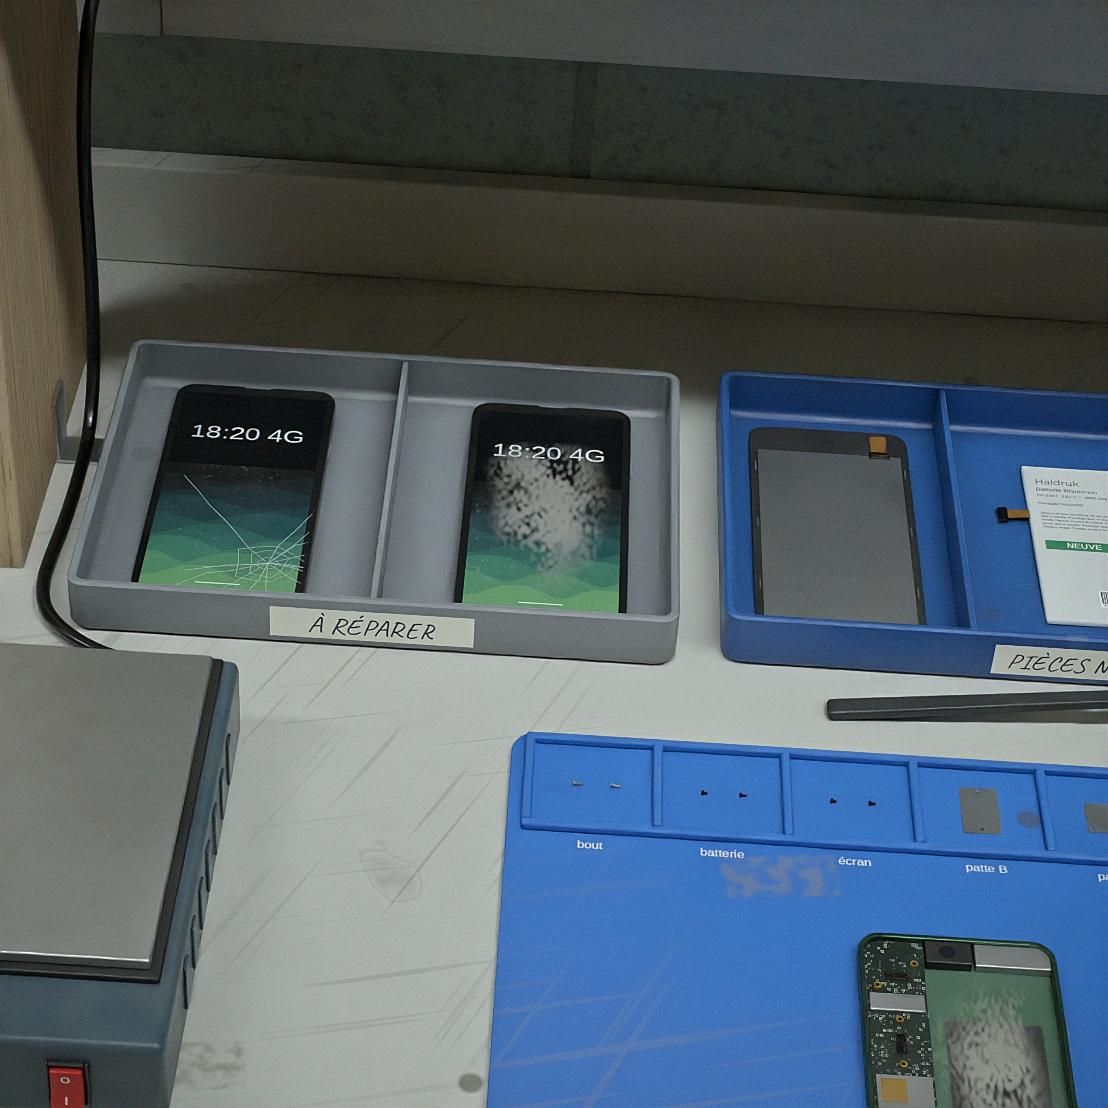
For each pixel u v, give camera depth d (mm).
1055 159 1366
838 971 1036
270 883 1061
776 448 1296
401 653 1173
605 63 1340
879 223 1372
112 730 1050
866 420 1319
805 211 1369
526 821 1085
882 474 1284
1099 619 1205
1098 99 1344
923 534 1253
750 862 1079
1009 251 1380
